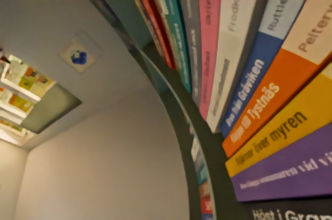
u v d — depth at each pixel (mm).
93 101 1577
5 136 3455
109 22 553
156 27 106
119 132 1297
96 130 1663
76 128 2123
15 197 3430
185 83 129
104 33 676
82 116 1955
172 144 720
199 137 137
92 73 1151
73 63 1081
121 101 1371
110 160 1305
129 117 1211
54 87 1460
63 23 672
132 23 224
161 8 68
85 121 1956
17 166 3666
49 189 2206
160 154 808
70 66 1118
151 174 842
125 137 1204
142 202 835
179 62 114
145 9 93
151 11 84
